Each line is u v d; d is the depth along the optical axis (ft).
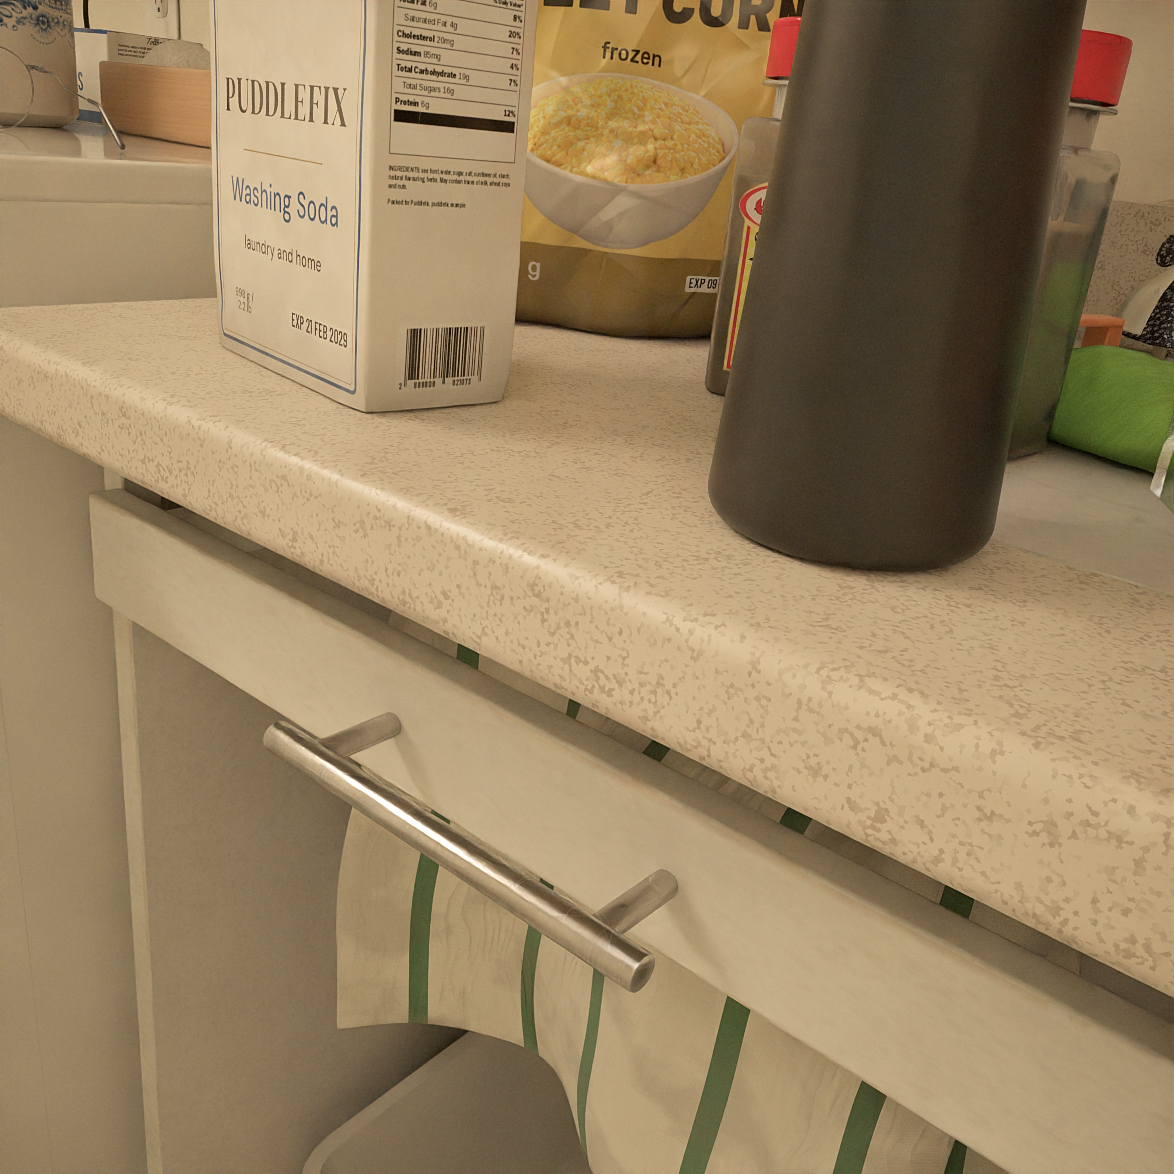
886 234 0.861
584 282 1.896
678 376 1.678
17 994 2.282
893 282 0.869
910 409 0.899
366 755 1.441
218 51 1.398
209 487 1.231
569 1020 1.824
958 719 0.735
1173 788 0.672
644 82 1.783
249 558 1.590
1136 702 0.779
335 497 1.089
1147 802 0.664
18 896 2.211
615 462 1.210
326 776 1.251
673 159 1.830
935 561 0.956
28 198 1.817
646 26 1.743
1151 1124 0.869
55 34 2.650
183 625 1.671
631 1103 1.661
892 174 0.848
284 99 1.291
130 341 1.525
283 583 1.521
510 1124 3.159
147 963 2.205
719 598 0.880
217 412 1.236
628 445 1.281
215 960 2.333
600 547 0.960
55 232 1.864
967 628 0.873
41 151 1.929
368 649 1.386
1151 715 0.762
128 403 1.307
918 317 0.875
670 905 1.151
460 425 1.288
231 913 2.324
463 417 1.324
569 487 1.110
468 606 0.999
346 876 1.860
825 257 0.888
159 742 2.048
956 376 0.895
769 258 0.938
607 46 1.751
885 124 0.841
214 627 1.614
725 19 1.769
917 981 0.978
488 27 1.209
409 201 1.222
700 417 1.445
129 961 2.480
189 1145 2.452
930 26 0.812
